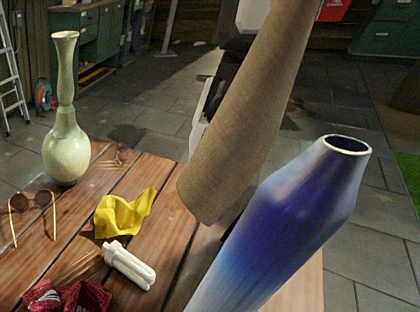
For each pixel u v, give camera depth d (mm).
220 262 255
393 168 1965
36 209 650
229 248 241
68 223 605
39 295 455
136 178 711
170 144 2472
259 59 231
